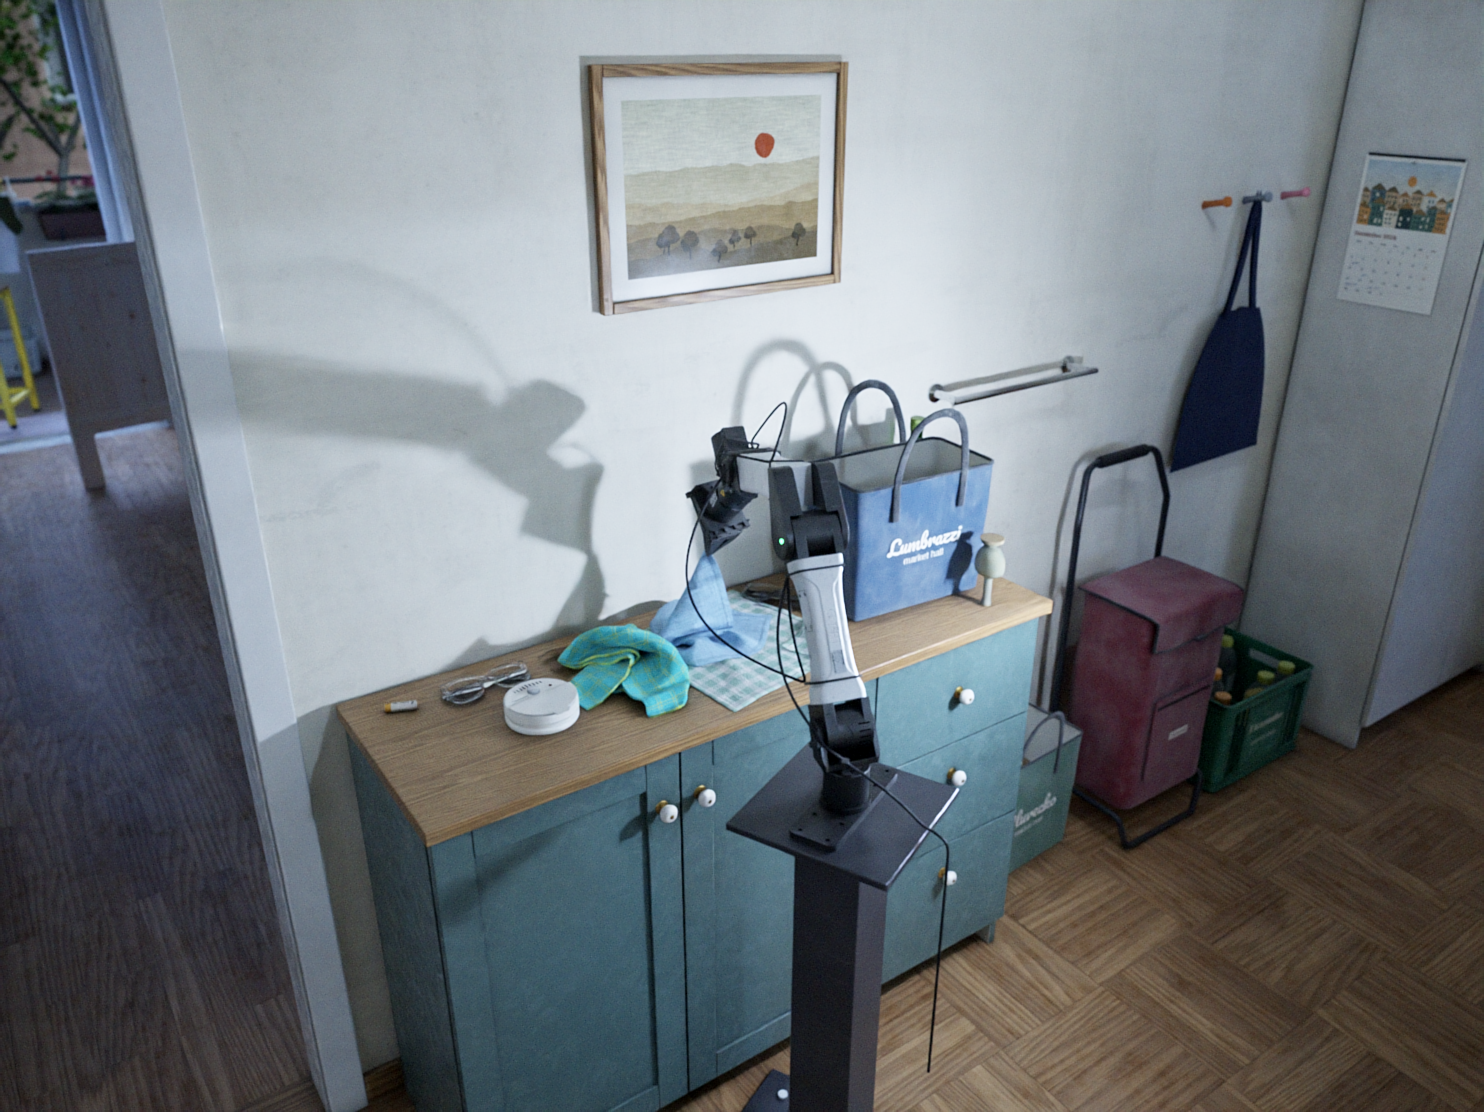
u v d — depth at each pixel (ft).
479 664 6.441
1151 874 9.080
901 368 7.636
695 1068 6.822
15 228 21.510
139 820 9.708
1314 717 10.923
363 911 6.659
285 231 5.178
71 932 8.489
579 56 5.676
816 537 5.025
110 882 8.993
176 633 12.770
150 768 10.402
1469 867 9.158
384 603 6.075
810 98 6.492
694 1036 6.715
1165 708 8.922
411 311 5.629
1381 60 9.084
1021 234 7.852
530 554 6.486
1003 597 7.217
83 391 16.434
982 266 7.744
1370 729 10.993
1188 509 10.212
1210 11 8.176
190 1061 7.416
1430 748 10.698
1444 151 8.864
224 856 9.280
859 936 5.196
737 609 7.058
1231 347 9.448
